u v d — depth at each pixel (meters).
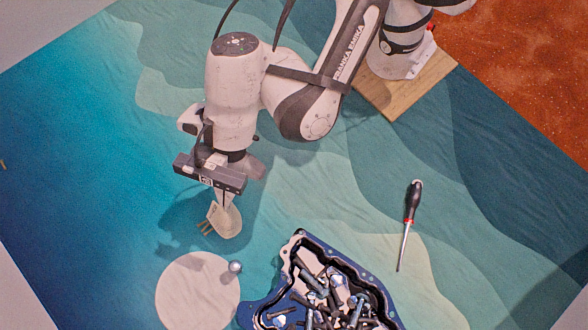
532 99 2.016
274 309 0.963
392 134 1.126
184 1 1.267
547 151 1.117
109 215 1.034
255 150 1.102
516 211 1.058
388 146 1.113
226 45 0.570
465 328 0.958
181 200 1.051
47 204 1.040
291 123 0.579
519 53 2.108
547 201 1.069
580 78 2.064
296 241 0.955
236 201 1.053
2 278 0.889
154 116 1.131
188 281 0.983
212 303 0.967
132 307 0.960
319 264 1.001
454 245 1.025
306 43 1.222
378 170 1.089
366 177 1.082
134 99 1.148
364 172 1.086
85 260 0.995
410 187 1.075
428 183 1.079
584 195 1.076
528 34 2.150
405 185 1.076
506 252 1.021
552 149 1.120
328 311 0.932
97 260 0.995
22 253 0.997
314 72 0.565
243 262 1.001
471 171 1.093
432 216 1.049
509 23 2.172
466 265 1.008
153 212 1.039
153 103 1.144
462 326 0.960
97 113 1.131
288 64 0.616
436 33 2.140
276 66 0.604
